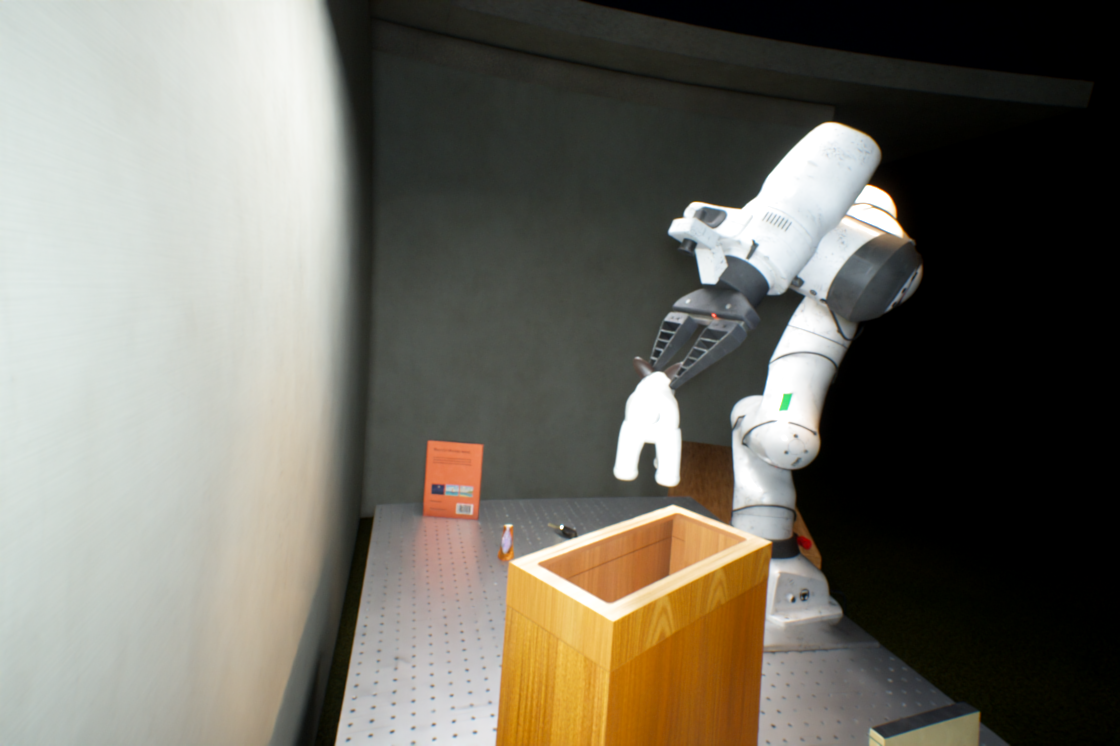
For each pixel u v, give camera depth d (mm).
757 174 3868
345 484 2149
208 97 521
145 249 397
